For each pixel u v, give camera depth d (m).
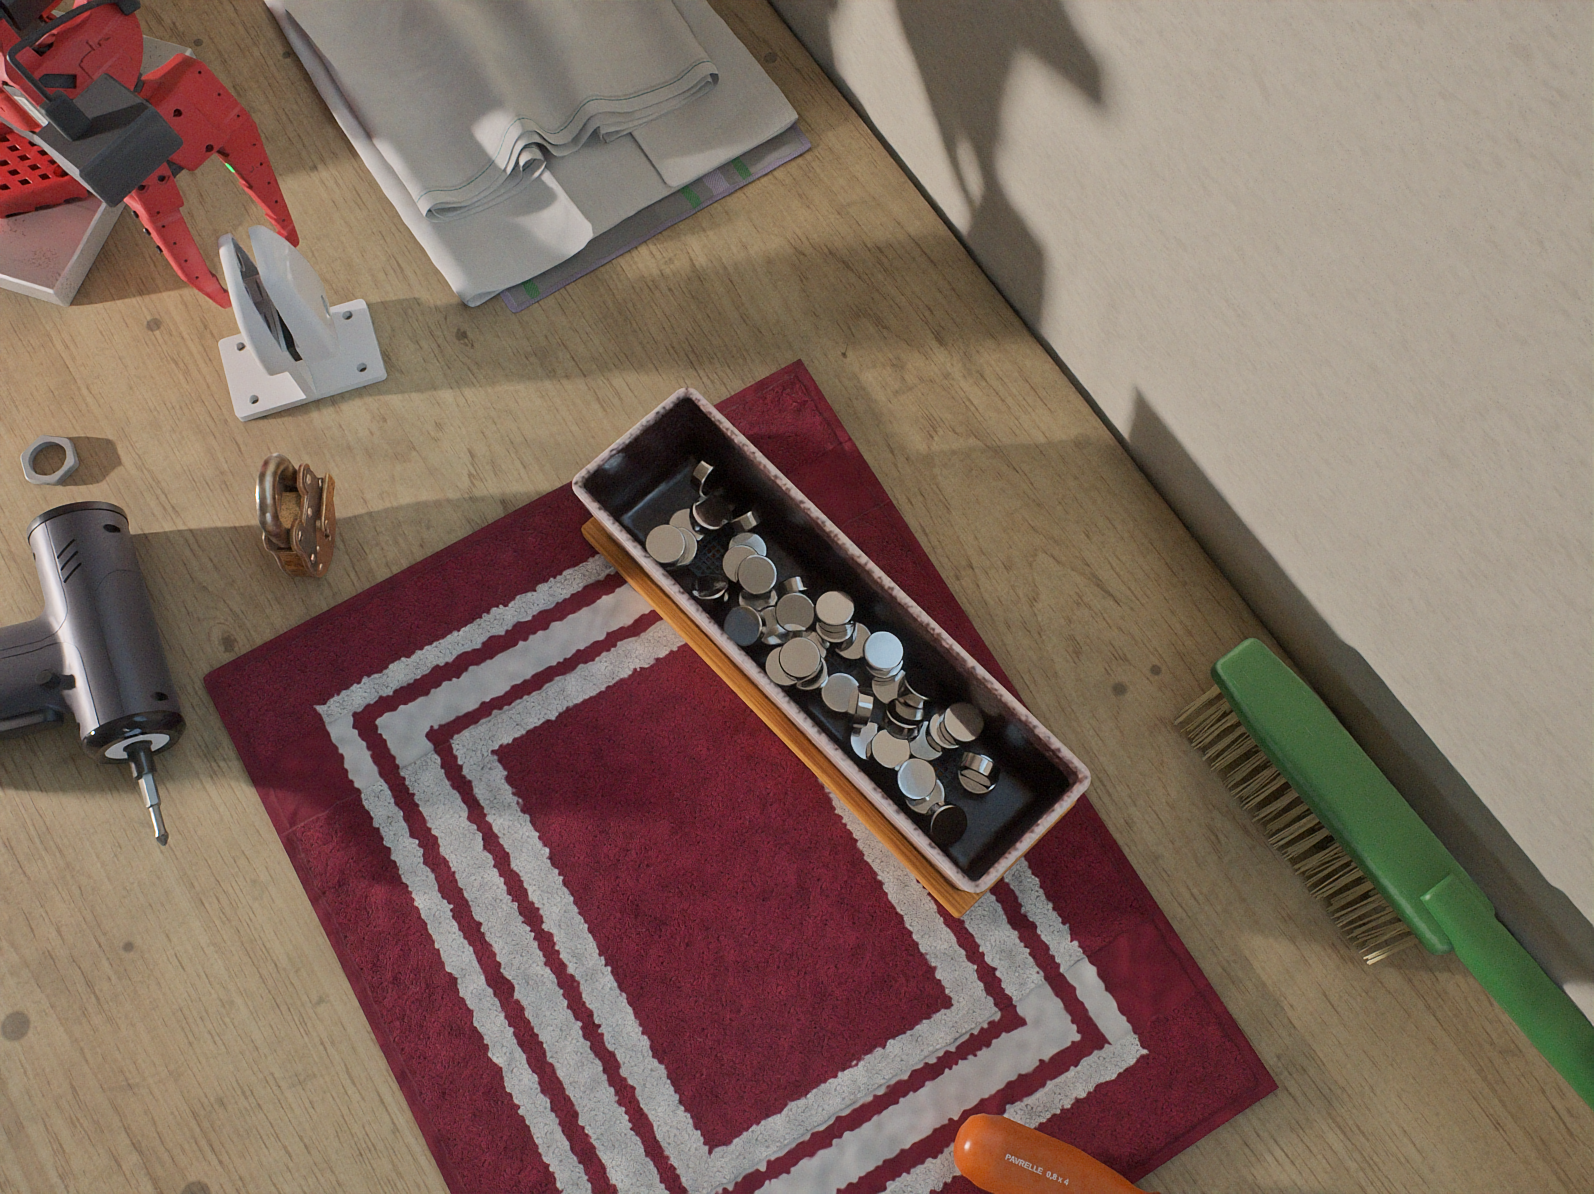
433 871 0.727
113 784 0.745
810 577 0.740
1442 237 0.503
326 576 0.780
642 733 0.749
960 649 0.694
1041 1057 0.699
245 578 0.780
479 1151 0.686
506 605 0.770
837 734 0.732
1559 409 0.498
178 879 0.730
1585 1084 0.632
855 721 0.711
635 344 0.823
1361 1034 0.706
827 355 0.821
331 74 0.862
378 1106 0.696
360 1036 0.706
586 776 0.742
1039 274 0.789
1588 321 0.465
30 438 0.806
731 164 0.859
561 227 0.838
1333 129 0.521
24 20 0.647
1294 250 0.580
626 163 0.856
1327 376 0.607
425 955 0.714
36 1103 0.697
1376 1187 0.684
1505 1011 0.653
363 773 0.742
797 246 0.843
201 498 0.794
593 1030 0.703
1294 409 0.642
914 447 0.803
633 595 0.772
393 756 0.745
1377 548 0.645
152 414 0.810
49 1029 0.707
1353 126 0.511
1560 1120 0.693
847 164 0.860
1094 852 0.729
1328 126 0.522
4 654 0.725
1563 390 0.492
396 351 0.822
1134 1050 0.700
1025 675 0.762
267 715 0.752
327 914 0.720
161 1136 0.692
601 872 0.726
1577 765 0.602
